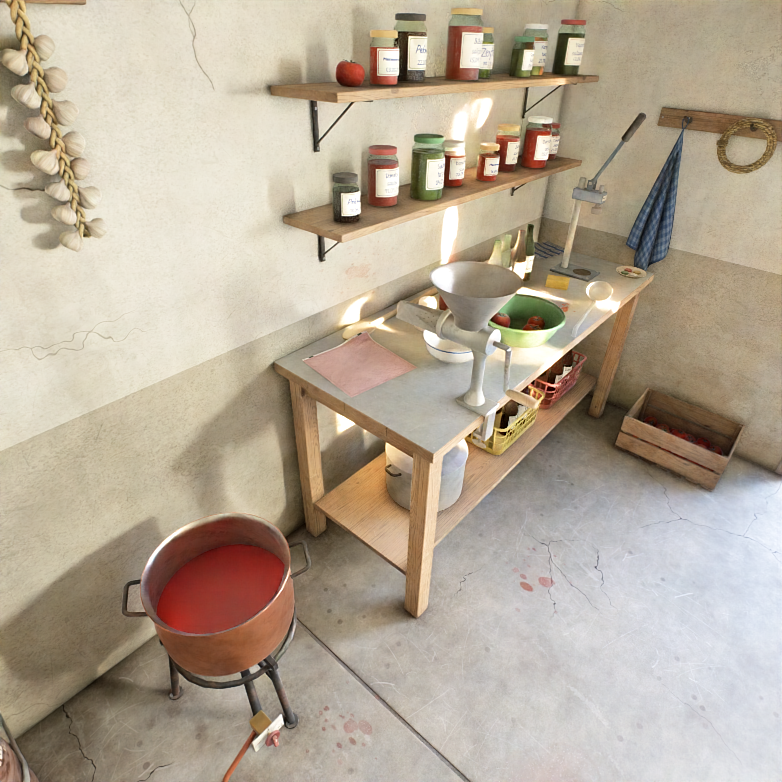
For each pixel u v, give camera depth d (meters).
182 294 1.302
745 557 2.009
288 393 1.743
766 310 2.173
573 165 2.163
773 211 2.014
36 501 1.218
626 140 1.931
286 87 1.220
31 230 0.998
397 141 1.667
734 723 1.507
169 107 1.103
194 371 1.420
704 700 1.562
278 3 1.191
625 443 2.492
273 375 1.657
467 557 1.990
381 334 1.788
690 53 1.977
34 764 1.380
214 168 1.235
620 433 2.487
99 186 1.060
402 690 1.576
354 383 1.531
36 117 0.887
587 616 1.793
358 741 1.456
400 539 1.807
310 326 1.698
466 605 1.820
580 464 2.439
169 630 1.168
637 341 2.610
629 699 1.563
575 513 2.185
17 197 0.959
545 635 1.732
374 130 1.574
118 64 0.998
